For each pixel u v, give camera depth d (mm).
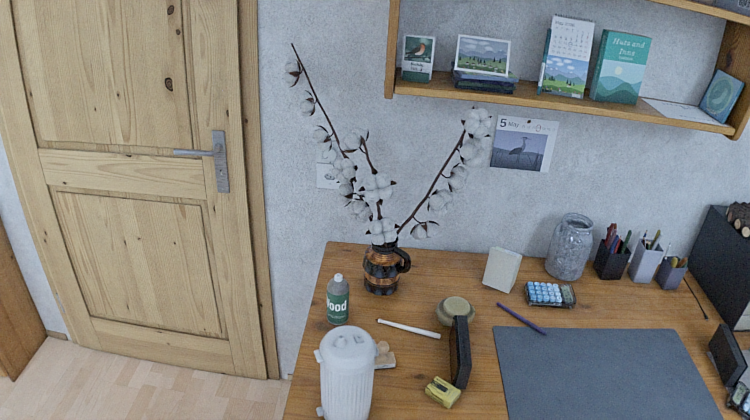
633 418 942
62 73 1280
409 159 1389
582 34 1088
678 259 1358
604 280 1398
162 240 1559
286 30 1227
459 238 1511
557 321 1233
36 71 1279
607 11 1141
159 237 1554
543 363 1096
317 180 1427
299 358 1081
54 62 1264
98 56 1252
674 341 1156
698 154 1313
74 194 1495
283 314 1719
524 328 1203
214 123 1336
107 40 1228
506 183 1407
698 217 1420
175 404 1724
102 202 1501
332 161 1393
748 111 1033
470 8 1171
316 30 1223
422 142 1361
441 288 1338
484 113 1026
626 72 1106
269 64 1275
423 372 1067
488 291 1335
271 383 1876
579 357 1113
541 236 1490
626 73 1107
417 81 1137
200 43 1223
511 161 1361
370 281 1285
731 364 996
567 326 1216
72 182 1467
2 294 1616
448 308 1176
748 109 1030
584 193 1406
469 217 1471
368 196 1038
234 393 1810
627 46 1072
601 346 1146
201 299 1679
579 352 1128
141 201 1488
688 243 1472
